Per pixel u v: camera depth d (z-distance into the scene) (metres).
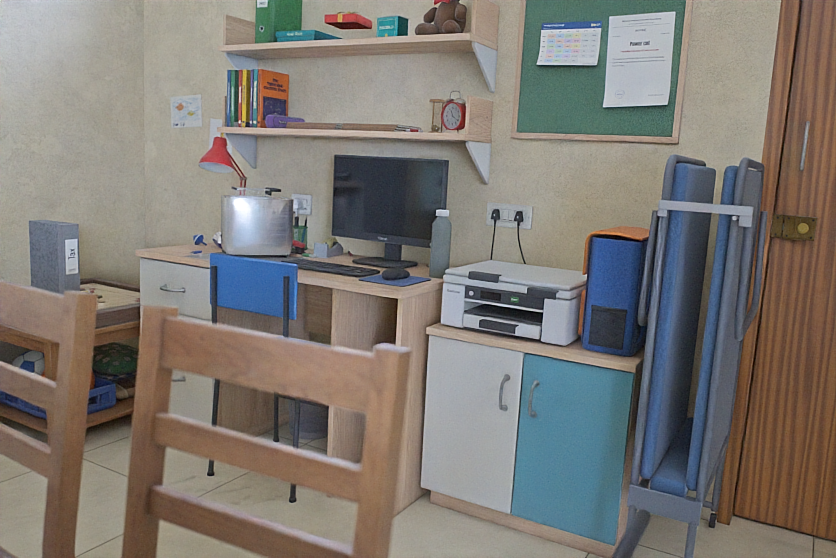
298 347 0.932
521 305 2.112
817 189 2.148
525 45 2.464
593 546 2.102
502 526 2.246
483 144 2.526
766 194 2.153
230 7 3.131
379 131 2.549
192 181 3.374
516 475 2.147
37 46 2.974
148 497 1.046
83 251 3.293
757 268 2.100
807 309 2.200
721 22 2.159
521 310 2.266
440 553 2.070
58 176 3.136
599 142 2.390
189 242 3.433
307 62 2.956
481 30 2.396
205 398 2.612
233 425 2.711
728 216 1.651
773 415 2.285
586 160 2.419
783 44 2.082
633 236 1.944
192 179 3.373
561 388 2.042
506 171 2.570
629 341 1.990
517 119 2.510
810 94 2.127
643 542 2.190
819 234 2.159
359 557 0.881
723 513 2.327
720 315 1.668
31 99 2.982
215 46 3.202
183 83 3.330
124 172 3.433
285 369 0.941
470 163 2.638
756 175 1.928
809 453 2.244
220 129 2.933
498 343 2.114
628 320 1.979
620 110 2.329
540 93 2.458
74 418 1.113
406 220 2.543
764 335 2.271
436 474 2.291
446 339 2.214
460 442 2.232
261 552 0.957
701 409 1.732
